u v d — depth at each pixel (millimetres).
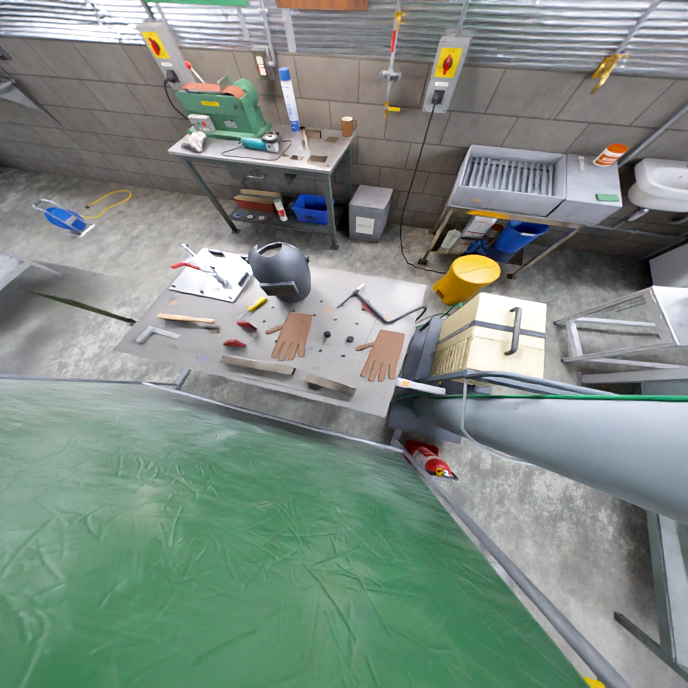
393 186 1921
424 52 1162
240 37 1263
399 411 1425
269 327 966
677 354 1693
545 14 979
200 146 1476
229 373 888
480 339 882
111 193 2632
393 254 2155
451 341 1093
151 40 1294
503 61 1130
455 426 843
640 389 1394
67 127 2102
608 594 1184
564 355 1712
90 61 1544
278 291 830
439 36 1101
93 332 1892
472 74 1197
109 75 1600
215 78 1474
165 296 1044
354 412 1582
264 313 994
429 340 1329
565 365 1681
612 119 1238
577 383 1618
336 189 2080
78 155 2412
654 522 1137
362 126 1545
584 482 404
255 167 1523
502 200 1335
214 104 1407
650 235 1818
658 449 284
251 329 964
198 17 1226
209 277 1068
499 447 617
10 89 1823
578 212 1292
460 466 1435
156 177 2461
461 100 1304
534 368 831
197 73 1470
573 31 1003
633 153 1338
